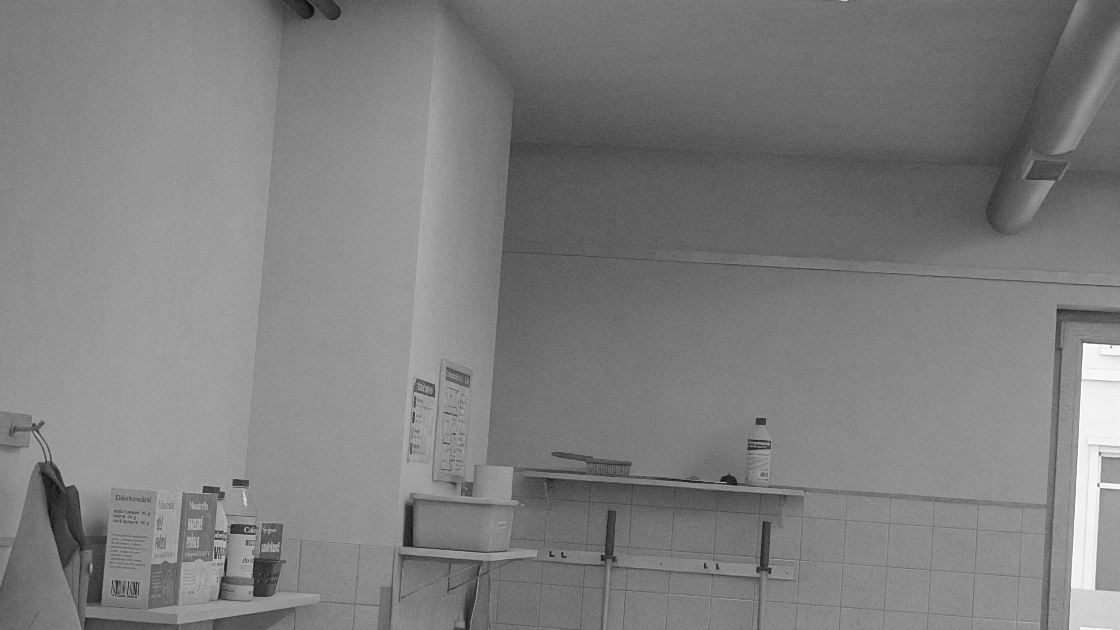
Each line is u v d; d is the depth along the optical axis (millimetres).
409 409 5584
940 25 5622
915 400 7667
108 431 4531
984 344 7655
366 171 5609
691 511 7731
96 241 4393
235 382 5439
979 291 7675
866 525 7648
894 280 7717
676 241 7830
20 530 3908
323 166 5625
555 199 7901
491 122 6537
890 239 7732
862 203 7757
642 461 7770
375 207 5597
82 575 3943
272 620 5353
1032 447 7600
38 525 3899
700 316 7793
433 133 5679
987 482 7608
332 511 5536
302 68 5658
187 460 5083
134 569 4366
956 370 7659
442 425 6007
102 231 4424
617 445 7787
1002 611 7560
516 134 7773
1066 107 5366
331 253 5601
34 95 4021
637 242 7848
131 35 4526
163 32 4728
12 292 3973
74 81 4219
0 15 3843
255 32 5429
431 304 5789
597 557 7746
